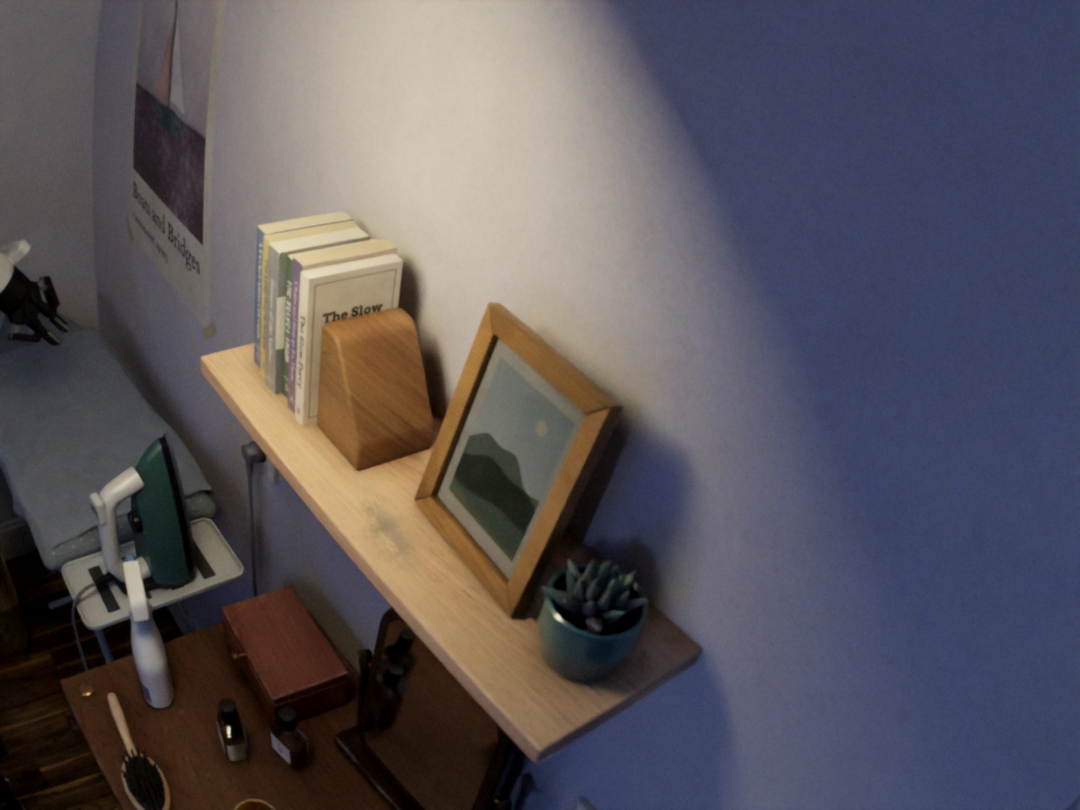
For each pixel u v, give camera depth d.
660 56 0.602
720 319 0.631
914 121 0.468
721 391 0.648
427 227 0.882
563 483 0.672
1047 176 0.408
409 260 0.923
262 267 0.891
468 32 0.754
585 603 0.665
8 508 2.265
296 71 1.013
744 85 0.556
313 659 1.187
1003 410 0.474
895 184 0.493
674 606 0.748
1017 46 0.392
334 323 0.828
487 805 0.942
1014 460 0.475
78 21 1.671
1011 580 0.491
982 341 0.475
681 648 0.727
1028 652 0.487
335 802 1.082
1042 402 0.451
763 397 0.619
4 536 2.281
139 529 1.262
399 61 0.845
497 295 0.824
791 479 0.618
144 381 1.920
